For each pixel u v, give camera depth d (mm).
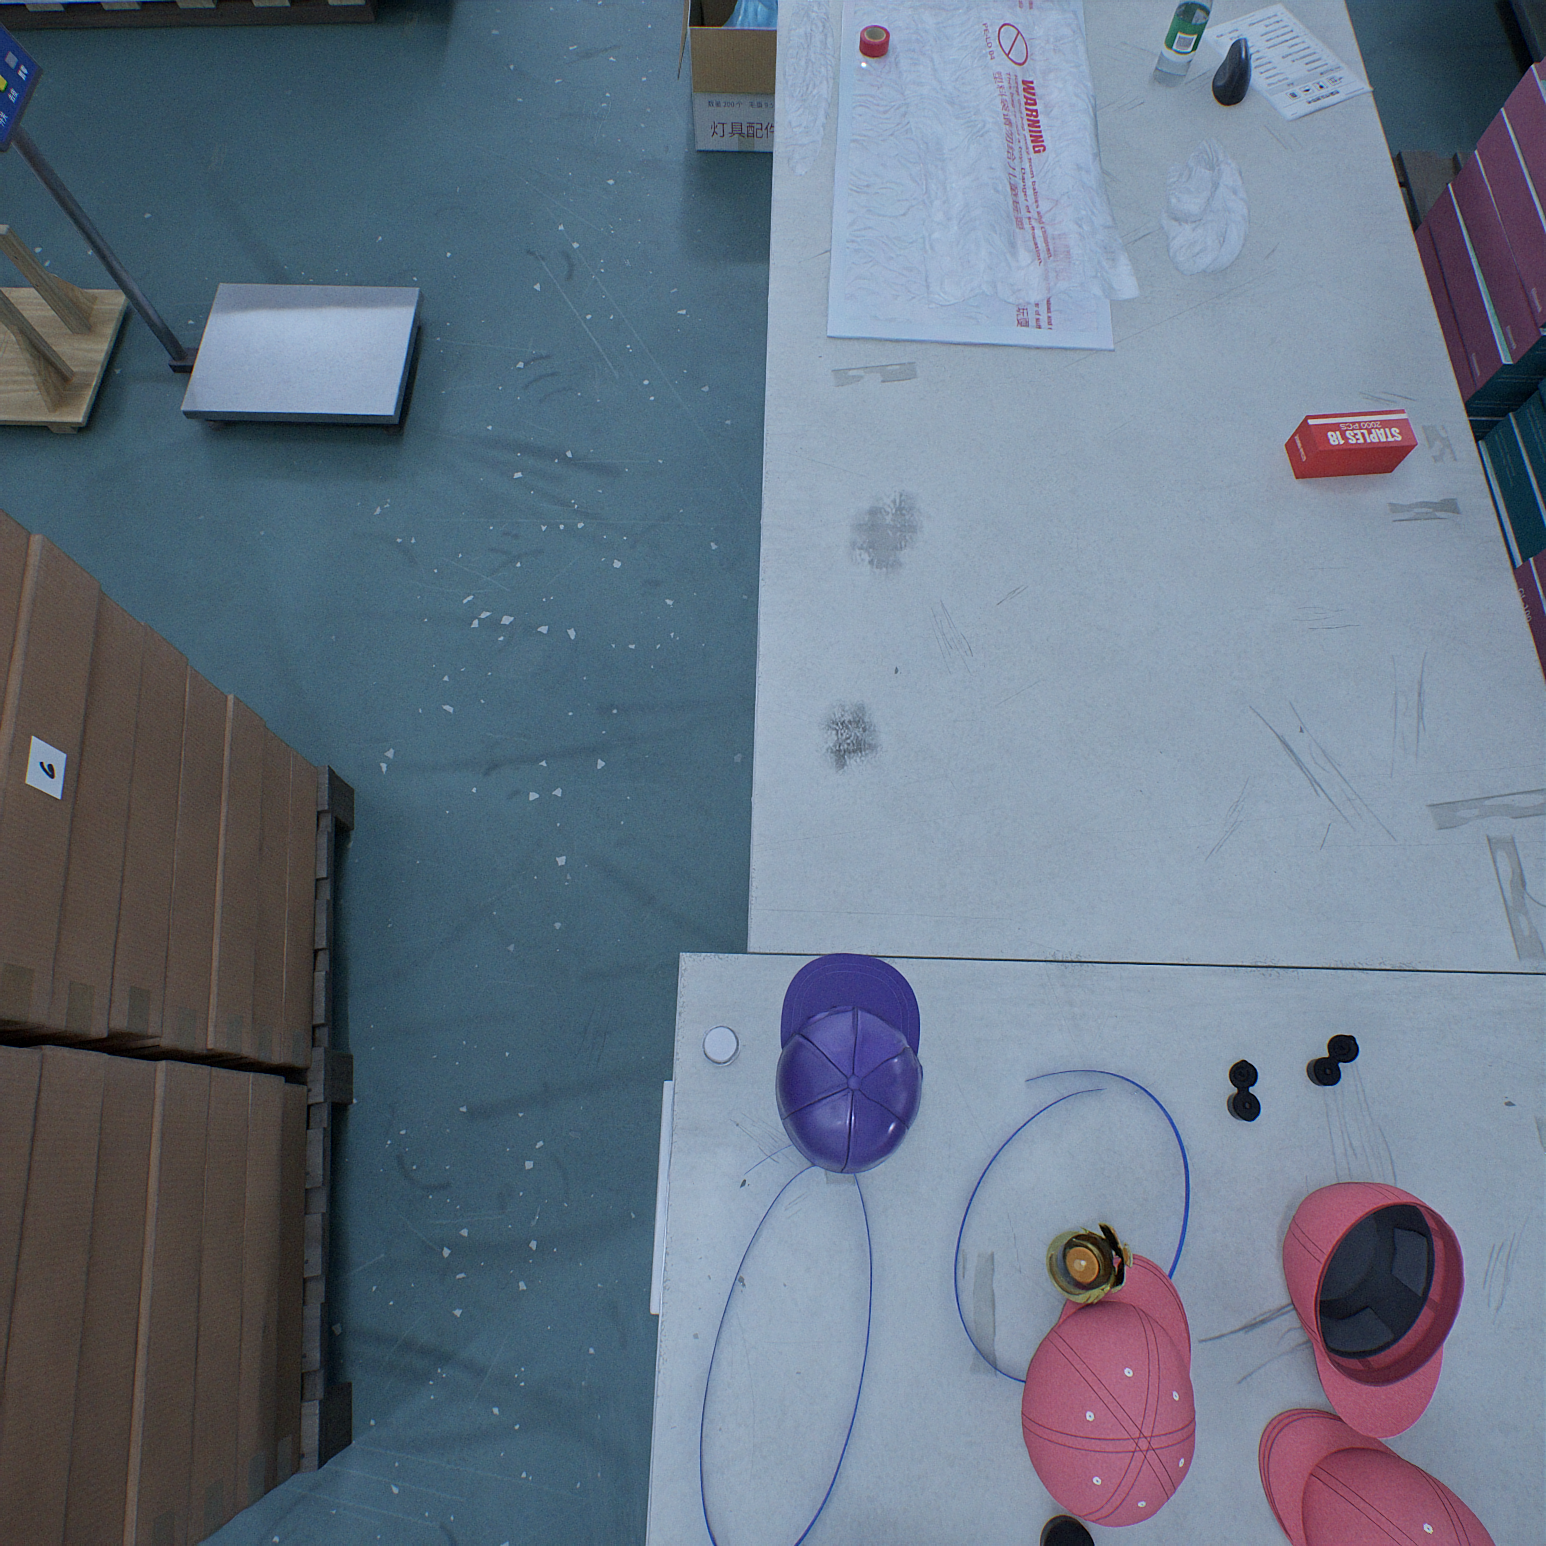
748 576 2349
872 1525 1071
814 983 1280
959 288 1700
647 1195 1850
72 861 1211
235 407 2408
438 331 2626
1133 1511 993
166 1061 1341
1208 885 1335
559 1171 1865
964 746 1409
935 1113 1227
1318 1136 1218
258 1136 1556
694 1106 1229
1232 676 1452
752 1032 1262
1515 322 1986
